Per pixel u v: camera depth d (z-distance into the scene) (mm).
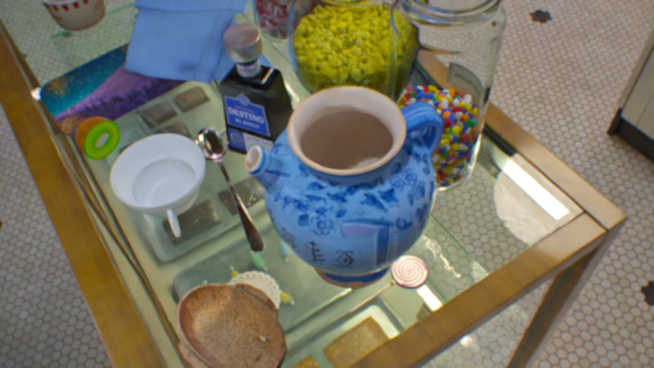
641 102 1792
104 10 956
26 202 1969
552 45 2251
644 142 1882
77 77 873
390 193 495
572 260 659
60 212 728
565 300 806
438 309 619
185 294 613
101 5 941
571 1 2398
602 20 2317
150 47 894
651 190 1833
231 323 620
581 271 741
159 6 941
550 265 640
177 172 739
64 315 1712
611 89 2096
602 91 2093
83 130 736
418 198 508
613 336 1568
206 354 599
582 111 2044
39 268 1813
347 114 593
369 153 631
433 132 518
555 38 2273
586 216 674
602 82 2119
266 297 605
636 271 1674
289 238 528
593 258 713
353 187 490
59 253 1840
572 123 2015
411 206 504
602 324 1589
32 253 1847
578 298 1638
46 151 790
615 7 2358
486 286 631
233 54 625
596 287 1654
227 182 720
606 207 679
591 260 716
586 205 683
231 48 619
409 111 508
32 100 851
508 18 2362
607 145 1949
